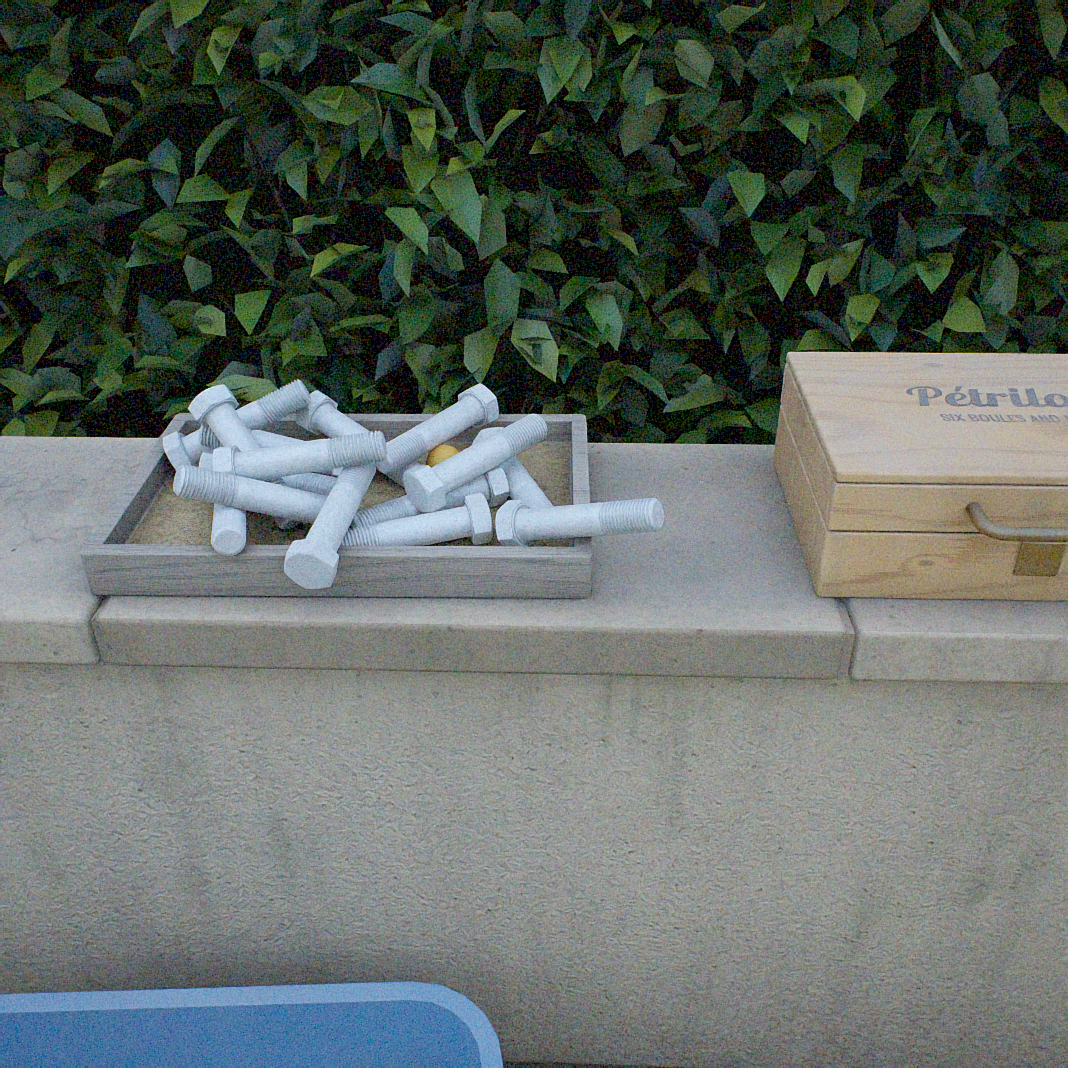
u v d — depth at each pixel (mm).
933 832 809
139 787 818
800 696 742
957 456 664
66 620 694
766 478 840
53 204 1029
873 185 1096
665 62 910
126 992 822
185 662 709
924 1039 952
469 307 1083
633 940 894
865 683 733
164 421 1279
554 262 1015
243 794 818
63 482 844
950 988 911
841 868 835
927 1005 925
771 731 760
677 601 700
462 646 692
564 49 939
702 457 870
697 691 743
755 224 985
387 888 870
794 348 1053
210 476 686
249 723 777
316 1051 837
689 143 1081
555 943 900
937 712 744
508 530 707
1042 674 684
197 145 1102
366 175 1040
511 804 812
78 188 1131
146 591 706
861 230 988
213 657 705
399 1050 839
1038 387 750
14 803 834
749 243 1133
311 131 943
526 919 884
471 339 1065
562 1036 972
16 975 956
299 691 758
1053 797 784
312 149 978
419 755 788
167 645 701
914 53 1027
